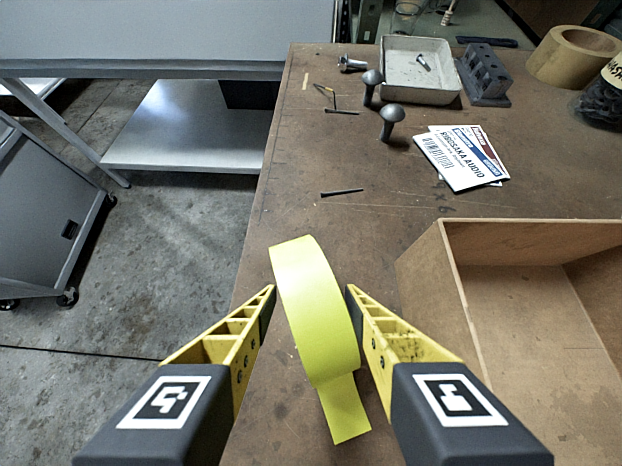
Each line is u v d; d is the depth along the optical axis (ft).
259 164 3.720
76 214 3.516
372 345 0.243
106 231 3.992
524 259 0.646
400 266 0.643
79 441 2.617
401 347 0.230
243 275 0.685
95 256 3.761
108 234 3.963
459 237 0.518
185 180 4.549
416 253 0.544
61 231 3.275
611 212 0.786
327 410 0.523
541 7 1.608
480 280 0.659
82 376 2.935
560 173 0.875
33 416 2.729
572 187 0.841
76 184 3.547
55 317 3.293
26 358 3.035
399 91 1.036
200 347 0.227
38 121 5.529
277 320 0.623
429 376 0.170
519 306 0.623
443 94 1.017
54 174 3.228
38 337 3.162
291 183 0.857
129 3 1.859
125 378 2.925
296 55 1.331
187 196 4.353
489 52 1.131
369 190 0.839
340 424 0.512
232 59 2.208
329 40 2.020
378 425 0.512
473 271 0.673
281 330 0.611
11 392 2.847
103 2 1.859
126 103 5.841
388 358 0.198
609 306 0.562
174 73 2.405
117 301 3.403
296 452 0.491
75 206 3.509
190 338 3.154
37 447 2.588
